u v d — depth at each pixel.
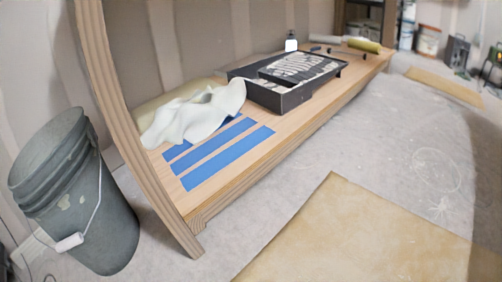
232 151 0.467
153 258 0.412
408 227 0.461
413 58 1.863
